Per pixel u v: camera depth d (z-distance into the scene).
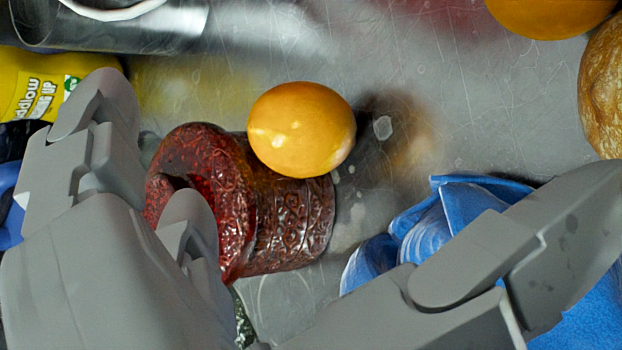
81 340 0.141
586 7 0.315
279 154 0.438
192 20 0.594
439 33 0.434
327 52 0.503
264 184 0.462
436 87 0.437
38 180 0.197
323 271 0.514
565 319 0.337
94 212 0.167
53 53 0.679
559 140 0.381
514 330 0.145
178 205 0.275
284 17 0.533
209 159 0.453
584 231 0.154
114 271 0.151
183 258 0.251
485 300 0.141
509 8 0.321
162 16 0.575
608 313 0.327
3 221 0.848
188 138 0.469
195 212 0.271
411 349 0.139
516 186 0.386
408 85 0.452
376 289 0.155
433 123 0.439
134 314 0.143
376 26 0.469
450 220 0.365
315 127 0.434
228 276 0.456
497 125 0.407
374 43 0.471
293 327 0.539
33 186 0.195
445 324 0.140
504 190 0.395
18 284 0.158
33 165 0.206
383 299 0.152
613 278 0.334
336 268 0.504
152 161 0.503
